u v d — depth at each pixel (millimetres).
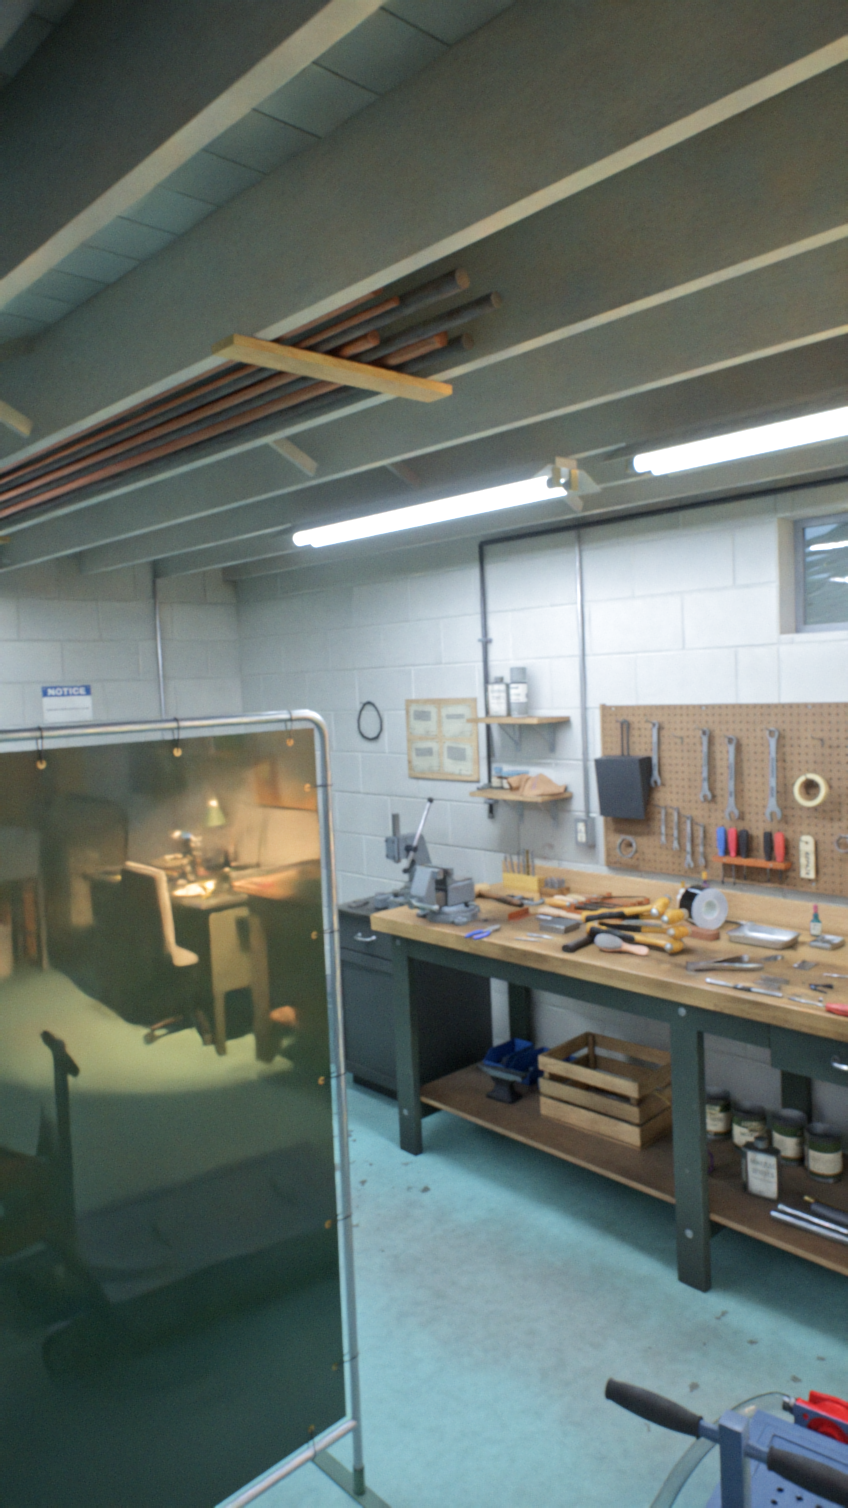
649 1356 2608
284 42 930
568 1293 2882
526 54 1235
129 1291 1832
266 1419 2041
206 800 1924
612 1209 3318
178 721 1870
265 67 965
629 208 1613
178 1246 1898
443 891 3578
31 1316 1710
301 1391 2100
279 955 2045
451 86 1327
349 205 1490
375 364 1907
